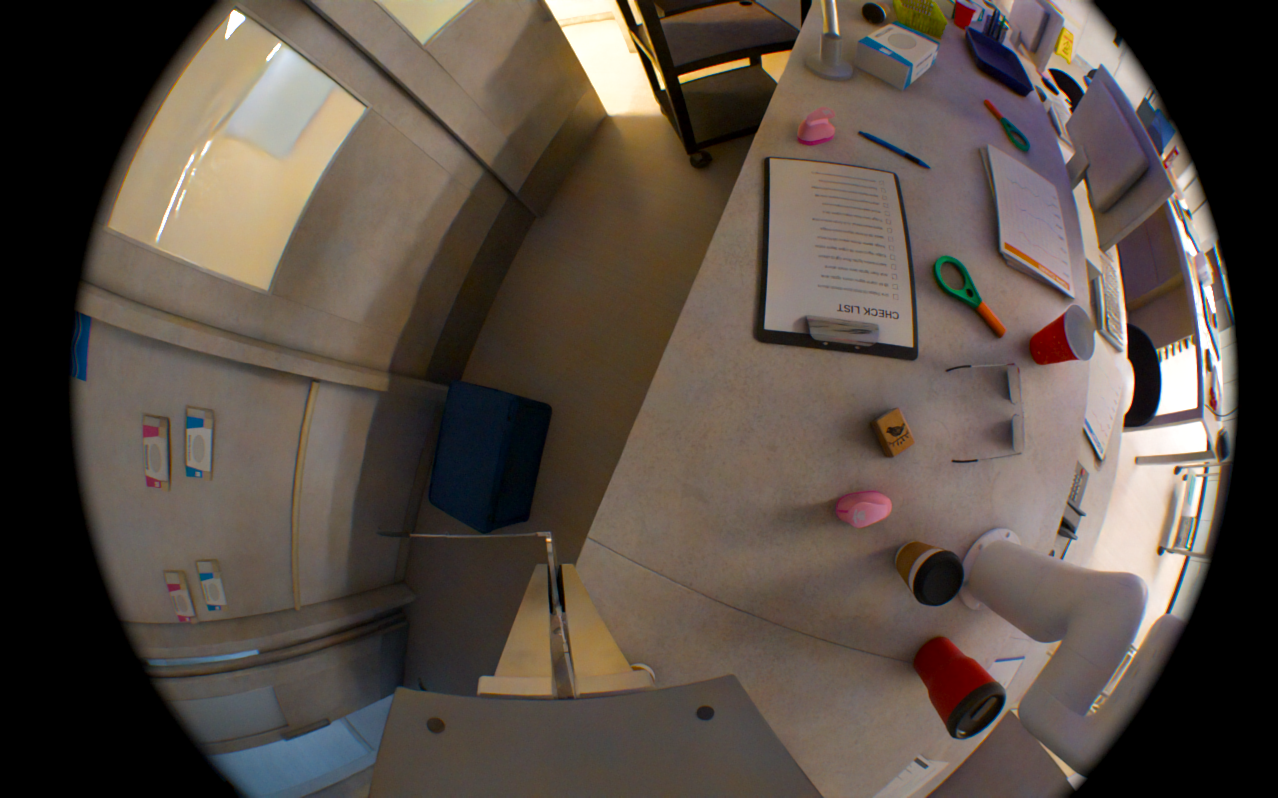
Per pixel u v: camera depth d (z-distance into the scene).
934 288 0.410
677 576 0.448
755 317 0.473
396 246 1.199
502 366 1.817
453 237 1.458
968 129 0.407
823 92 0.495
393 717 0.061
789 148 0.495
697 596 0.436
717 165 1.681
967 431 0.372
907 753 0.282
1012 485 0.336
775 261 0.472
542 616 0.153
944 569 0.273
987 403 0.367
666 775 0.063
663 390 0.490
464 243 1.534
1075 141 0.288
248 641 0.575
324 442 1.167
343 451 1.279
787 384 0.450
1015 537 0.312
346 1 0.350
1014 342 0.361
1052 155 0.334
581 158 1.919
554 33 1.221
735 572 0.430
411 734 0.058
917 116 0.440
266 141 0.480
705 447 0.465
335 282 0.997
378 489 1.533
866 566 0.386
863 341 0.417
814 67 0.493
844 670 0.362
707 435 0.467
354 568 1.423
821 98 0.494
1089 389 0.447
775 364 0.457
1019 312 0.362
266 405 0.853
